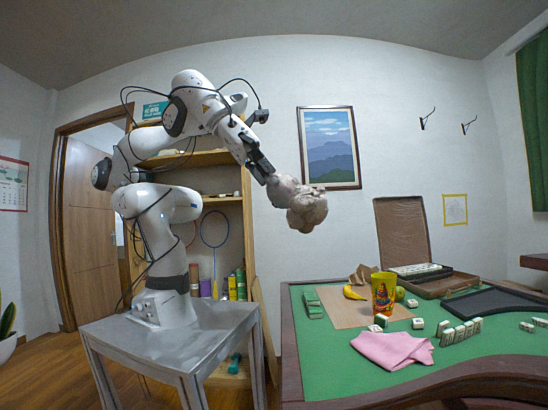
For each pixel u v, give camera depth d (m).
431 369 0.320
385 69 1.607
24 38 1.201
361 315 0.670
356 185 1.576
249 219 1.431
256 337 0.734
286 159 1.621
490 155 1.535
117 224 3.089
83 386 1.013
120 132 3.144
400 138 1.586
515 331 0.354
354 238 1.582
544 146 1.147
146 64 1.705
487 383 0.256
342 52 1.627
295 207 0.464
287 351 0.487
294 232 1.603
